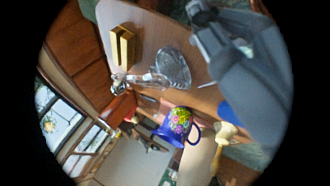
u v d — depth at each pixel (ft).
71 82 2.839
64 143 4.637
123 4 0.719
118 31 0.822
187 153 1.310
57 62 2.195
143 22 0.760
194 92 1.051
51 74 2.555
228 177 6.922
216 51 0.168
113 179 10.357
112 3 0.749
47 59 2.264
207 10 0.196
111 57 1.312
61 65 2.329
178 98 1.261
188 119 1.185
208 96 0.997
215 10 0.227
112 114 1.441
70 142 4.820
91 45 2.695
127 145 12.334
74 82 2.934
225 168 6.854
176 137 1.067
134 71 1.292
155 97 1.523
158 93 1.401
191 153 1.270
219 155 1.036
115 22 0.876
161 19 0.684
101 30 1.033
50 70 2.478
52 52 1.972
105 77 3.970
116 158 11.444
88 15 1.788
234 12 0.195
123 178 10.598
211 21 0.185
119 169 10.961
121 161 11.394
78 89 3.195
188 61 0.825
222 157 7.208
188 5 0.230
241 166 7.044
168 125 1.149
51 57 2.062
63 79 2.996
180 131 1.108
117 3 0.732
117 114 1.548
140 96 1.750
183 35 0.696
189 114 1.233
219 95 0.922
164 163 12.067
